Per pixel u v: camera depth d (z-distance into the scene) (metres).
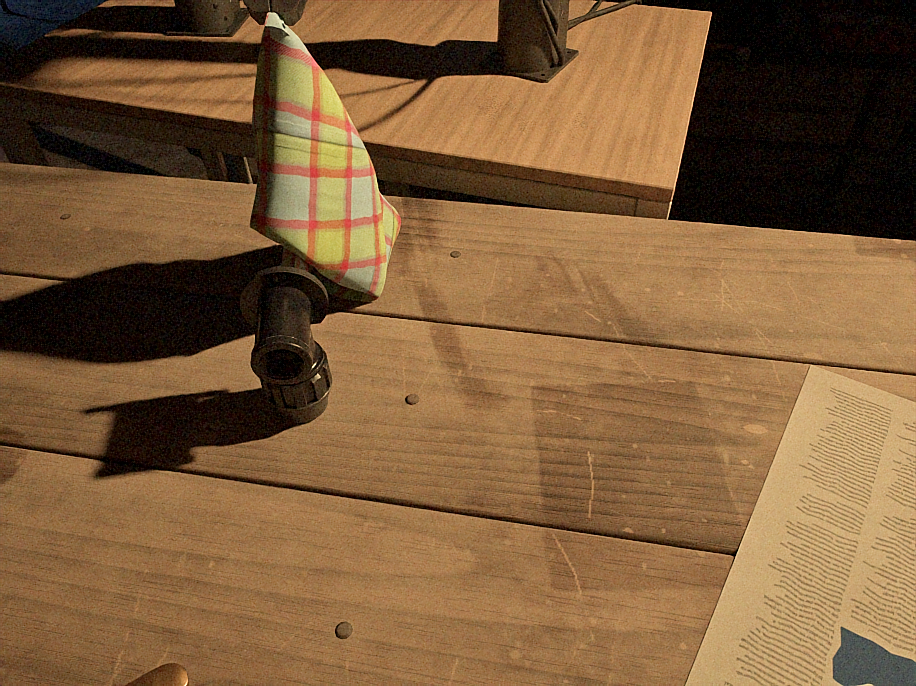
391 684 0.367
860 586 0.398
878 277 0.585
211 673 0.373
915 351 0.525
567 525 0.431
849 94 1.879
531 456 0.466
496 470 0.459
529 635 0.383
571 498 0.443
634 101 0.759
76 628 0.391
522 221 0.652
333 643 0.382
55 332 0.561
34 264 0.623
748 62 1.865
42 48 0.895
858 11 2.052
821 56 1.880
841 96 1.886
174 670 0.257
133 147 2.512
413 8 0.963
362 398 0.505
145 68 0.846
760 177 2.088
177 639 0.386
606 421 0.486
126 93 0.800
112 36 0.917
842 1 2.043
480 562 0.414
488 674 0.369
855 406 0.489
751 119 1.977
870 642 0.376
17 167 0.740
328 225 0.496
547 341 0.542
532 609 0.393
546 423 0.486
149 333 0.558
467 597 0.399
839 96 1.887
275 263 0.616
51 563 0.419
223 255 0.626
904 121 1.905
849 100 1.890
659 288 0.581
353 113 0.754
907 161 2.332
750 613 0.388
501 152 0.691
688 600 0.395
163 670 0.257
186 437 0.484
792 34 1.985
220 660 0.377
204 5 0.888
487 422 0.487
